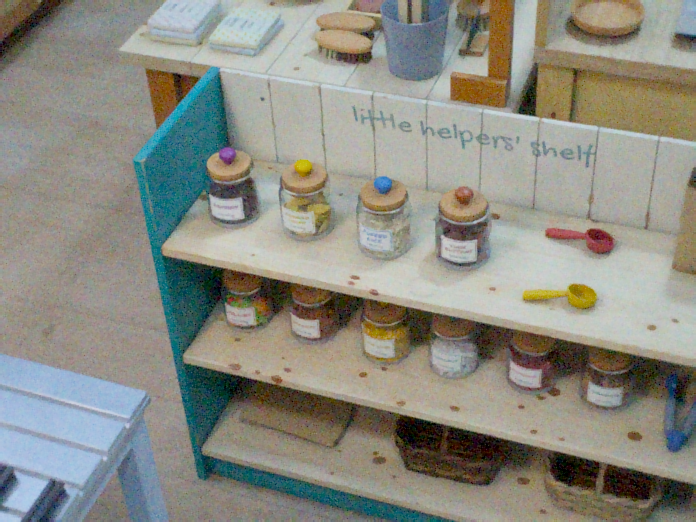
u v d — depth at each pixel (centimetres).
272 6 229.6
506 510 219.4
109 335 274.7
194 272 215.5
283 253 197.5
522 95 204.6
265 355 216.3
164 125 195.9
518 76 206.3
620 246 195.1
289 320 223.1
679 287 186.8
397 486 224.8
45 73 365.6
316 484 231.5
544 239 197.3
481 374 210.2
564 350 213.9
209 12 221.5
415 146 204.1
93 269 293.0
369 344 210.7
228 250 198.8
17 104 352.7
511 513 218.8
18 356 270.7
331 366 213.4
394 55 204.7
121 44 377.2
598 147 191.4
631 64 190.4
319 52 215.0
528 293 185.1
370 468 228.4
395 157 207.2
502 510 219.4
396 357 212.3
